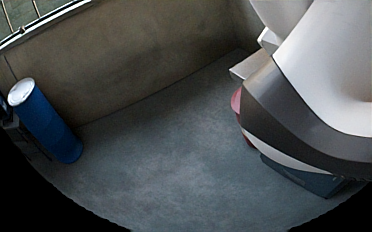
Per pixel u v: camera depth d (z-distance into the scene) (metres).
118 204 0.788
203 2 2.248
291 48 0.123
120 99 1.930
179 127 1.611
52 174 0.865
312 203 0.598
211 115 1.676
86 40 1.705
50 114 1.206
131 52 1.940
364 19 0.102
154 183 1.061
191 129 1.568
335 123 0.068
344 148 0.053
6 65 1.218
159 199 0.904
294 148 0.077
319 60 0.102
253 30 2.195
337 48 0.101
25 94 1.044
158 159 1.298
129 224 0.554
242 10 2.225
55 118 1.249
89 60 1.735
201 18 2.265
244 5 2.163
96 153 1.341
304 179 0.679
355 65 0.091
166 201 0.887
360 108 0.064
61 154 1.106
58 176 0.882
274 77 0.112
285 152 0.082
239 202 0.822
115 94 1.898
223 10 2.386
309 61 0.106
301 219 0.470
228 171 1.108
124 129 1.651
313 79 0.096
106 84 1.841
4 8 1.290
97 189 0.907
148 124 1.692
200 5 2.236
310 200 0.637
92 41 1.735
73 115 1.663
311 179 0.625
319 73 0.097
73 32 1.633
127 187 0.999
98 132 1.614
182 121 1.673
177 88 2.115
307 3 0.172
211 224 0.646
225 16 2.412
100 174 1.097
